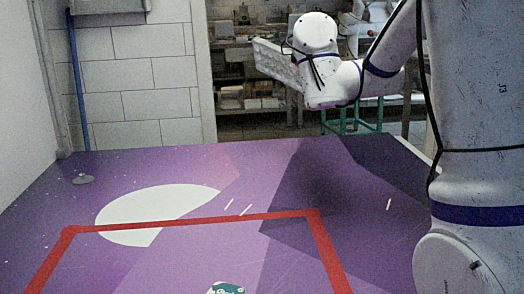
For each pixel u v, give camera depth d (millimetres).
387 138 1697
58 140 1619
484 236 490
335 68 979
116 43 1810
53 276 901
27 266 938
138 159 1573
